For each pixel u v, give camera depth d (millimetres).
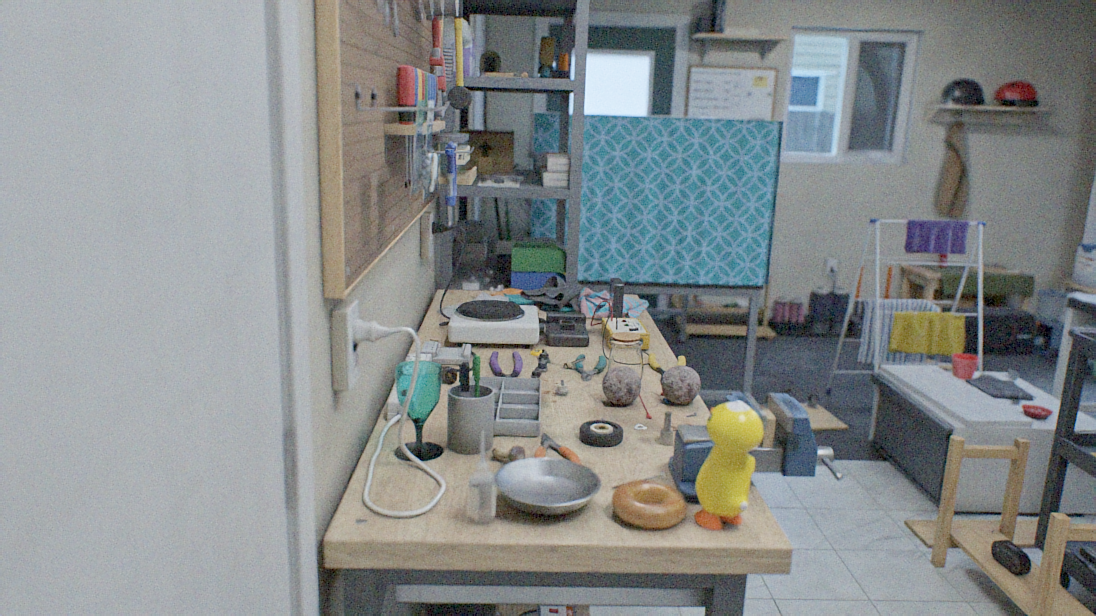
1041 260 5967
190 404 656
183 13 623
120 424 540
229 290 739
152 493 591
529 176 2922
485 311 1943
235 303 755
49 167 451
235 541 772
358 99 1142
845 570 2747
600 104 5650
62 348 468
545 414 1519
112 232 522
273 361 879
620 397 1549
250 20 777
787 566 1086
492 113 5631
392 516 1120
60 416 468
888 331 4258
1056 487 2636
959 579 2715
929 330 3980
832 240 5894
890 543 2931
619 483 1248
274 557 902
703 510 1129
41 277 446
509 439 1399
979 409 3183
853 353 5289
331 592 1188
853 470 3529
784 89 5642
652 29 5531
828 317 5664
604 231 3588
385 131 1382
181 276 632
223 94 711
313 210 1027
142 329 568
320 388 1088
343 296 1085
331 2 1001
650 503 1114
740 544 1082
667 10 5503
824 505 3202
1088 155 5798
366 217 1242
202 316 676
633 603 1205
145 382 575
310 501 992
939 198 5771
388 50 1407
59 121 459
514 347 1936
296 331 918
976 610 2546
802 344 5458
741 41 5561
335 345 1141
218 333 714
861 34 5637
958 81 5503
